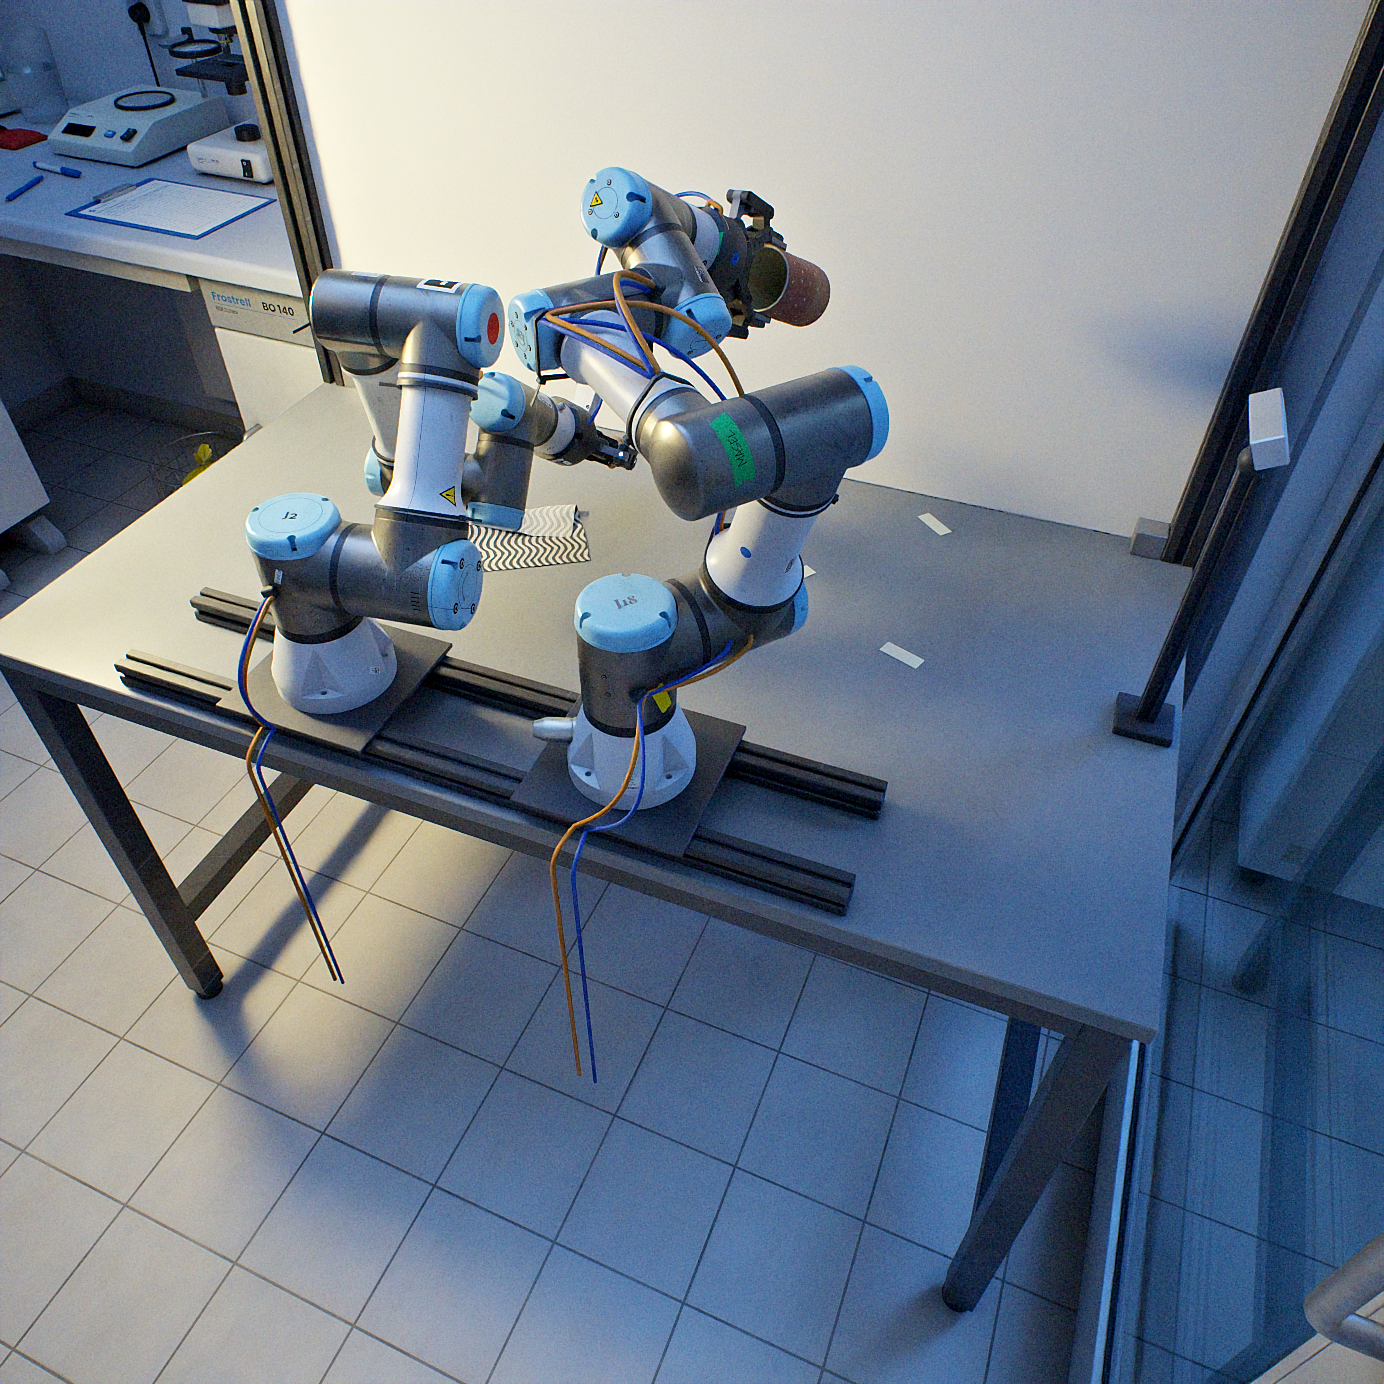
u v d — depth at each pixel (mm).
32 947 1858
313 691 1101
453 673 1165
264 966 1832
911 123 1188
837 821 1053
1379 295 1372
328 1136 1617
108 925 1891
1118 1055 945
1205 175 1115
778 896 987
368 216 1532
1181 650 1069
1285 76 1038
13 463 2474
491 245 1487
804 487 798
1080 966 934
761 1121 1636
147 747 2211
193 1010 1770
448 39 1323
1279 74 1039
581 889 1953
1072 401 1322
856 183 1251
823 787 1050
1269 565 1659
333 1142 1610
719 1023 1757
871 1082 1683
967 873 1007
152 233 1931
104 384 3201
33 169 2187
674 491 741
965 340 1323
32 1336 1418
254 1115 1640
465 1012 1770
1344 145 1030
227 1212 1535
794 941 1020
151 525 1422
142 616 1282
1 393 3053
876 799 1035
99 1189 1558
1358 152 1022
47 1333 1421
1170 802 1073
